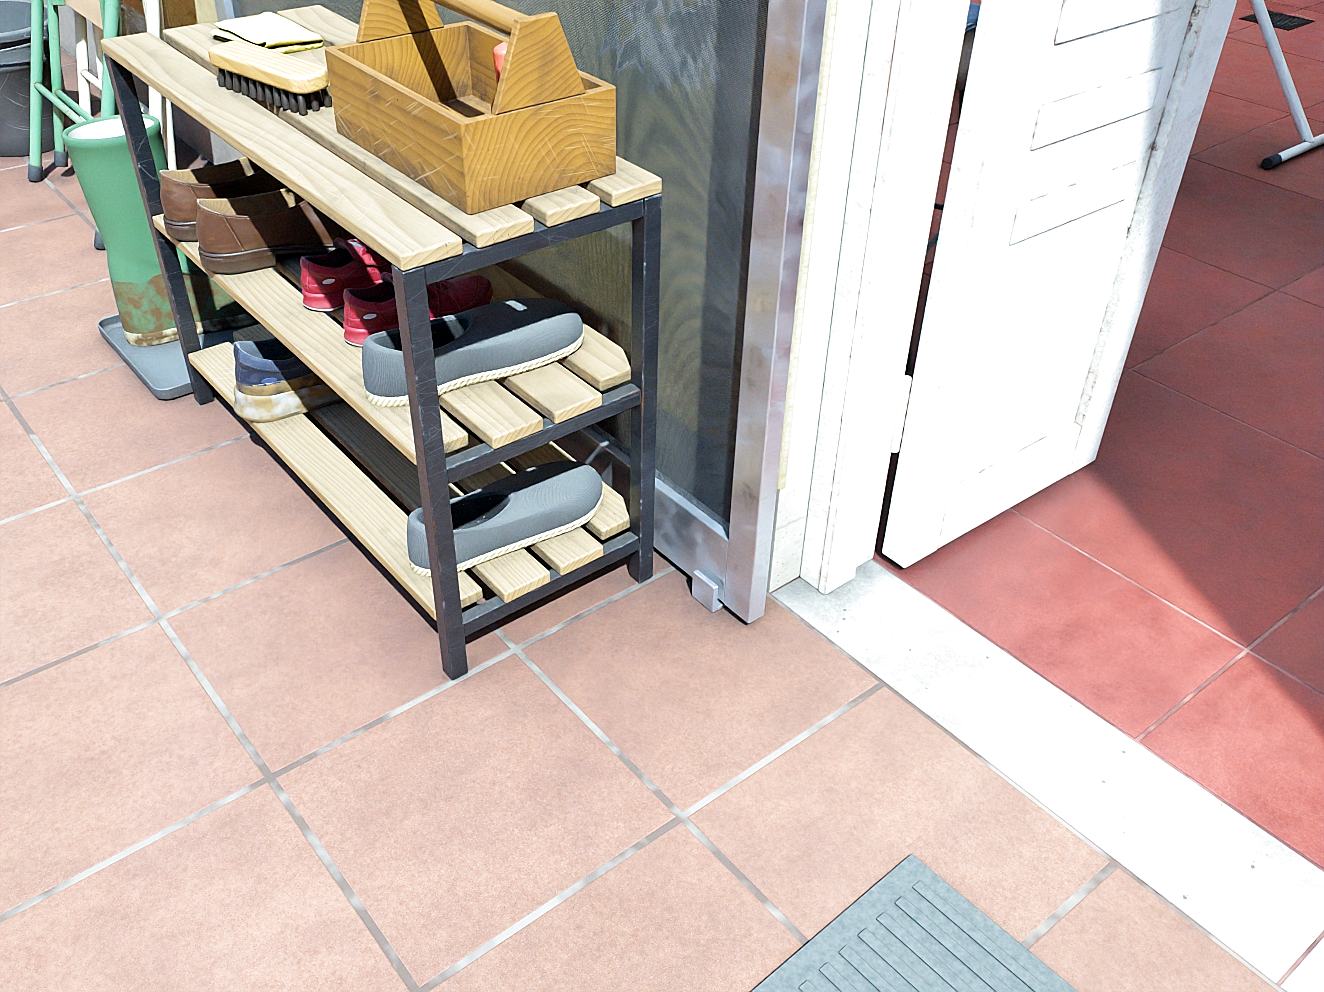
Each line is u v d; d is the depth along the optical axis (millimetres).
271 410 1562
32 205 2307
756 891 1119
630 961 1059
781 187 1072
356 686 1317
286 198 1497
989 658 1372
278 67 1265
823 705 1308
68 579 1450
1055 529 1567
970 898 1118
